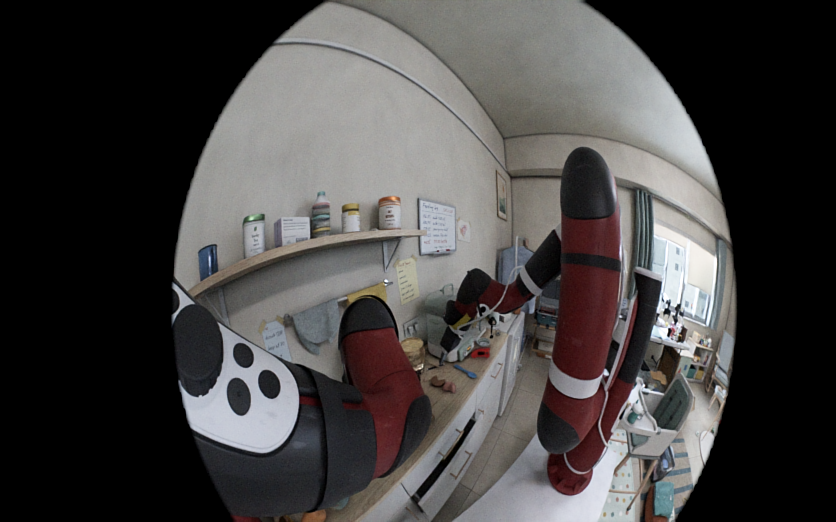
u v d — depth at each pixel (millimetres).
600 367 170
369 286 716
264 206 238
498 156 1822
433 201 966
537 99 966
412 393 154
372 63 319
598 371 171
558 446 219
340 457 51
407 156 738
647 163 644
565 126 1223
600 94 439
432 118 799
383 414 100
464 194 1270
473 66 708
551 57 375
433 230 1018
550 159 1660
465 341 982
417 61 507
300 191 353
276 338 354
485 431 1167
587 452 272
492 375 1001
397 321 893
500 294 506
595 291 160
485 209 1642
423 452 465
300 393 52
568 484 301
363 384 155
